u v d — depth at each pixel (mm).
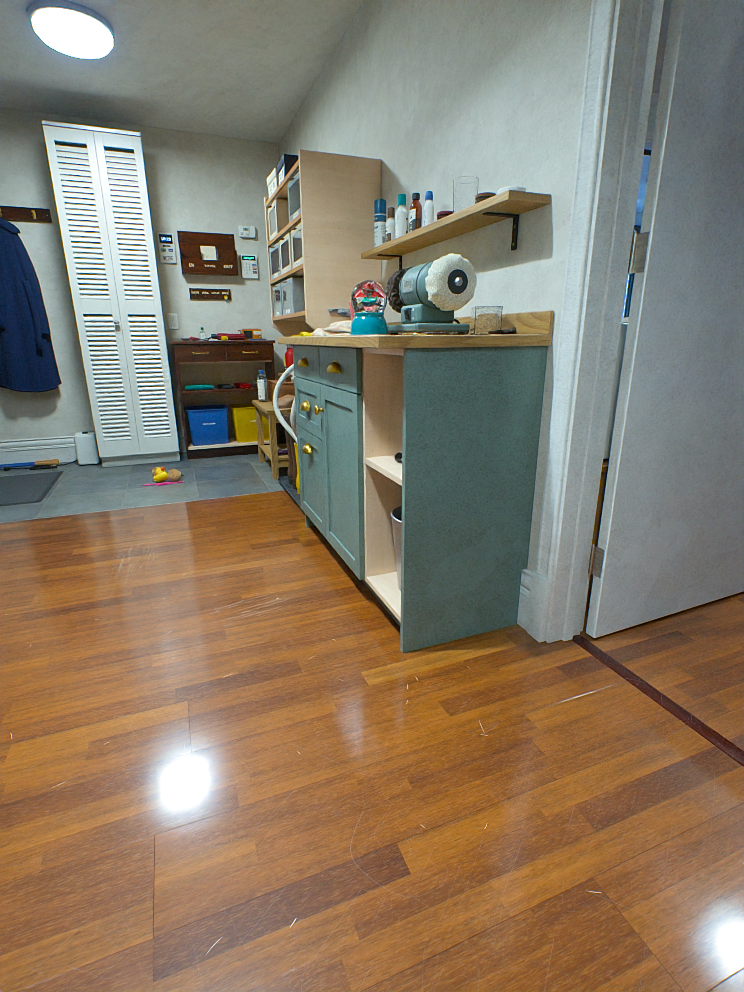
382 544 1672
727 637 1523
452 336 1229
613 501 1378
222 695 1291
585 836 921
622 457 1343
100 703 1266
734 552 1682
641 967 729
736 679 1337
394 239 1844
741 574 1736
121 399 3472
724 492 1569
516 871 861
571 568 1440
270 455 3342
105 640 1531
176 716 1221
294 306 2464
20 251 3241
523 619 1572
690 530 1551
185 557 2107
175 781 1041
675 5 1069
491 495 1420
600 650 1460
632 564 1482
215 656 1450
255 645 1500
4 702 1272
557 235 1279
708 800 990
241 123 3371
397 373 1526
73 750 1122
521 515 1481
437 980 716
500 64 1402
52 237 3381
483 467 1384
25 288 3285
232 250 3791
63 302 3501
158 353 3479
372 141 2226
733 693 1285
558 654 1447
